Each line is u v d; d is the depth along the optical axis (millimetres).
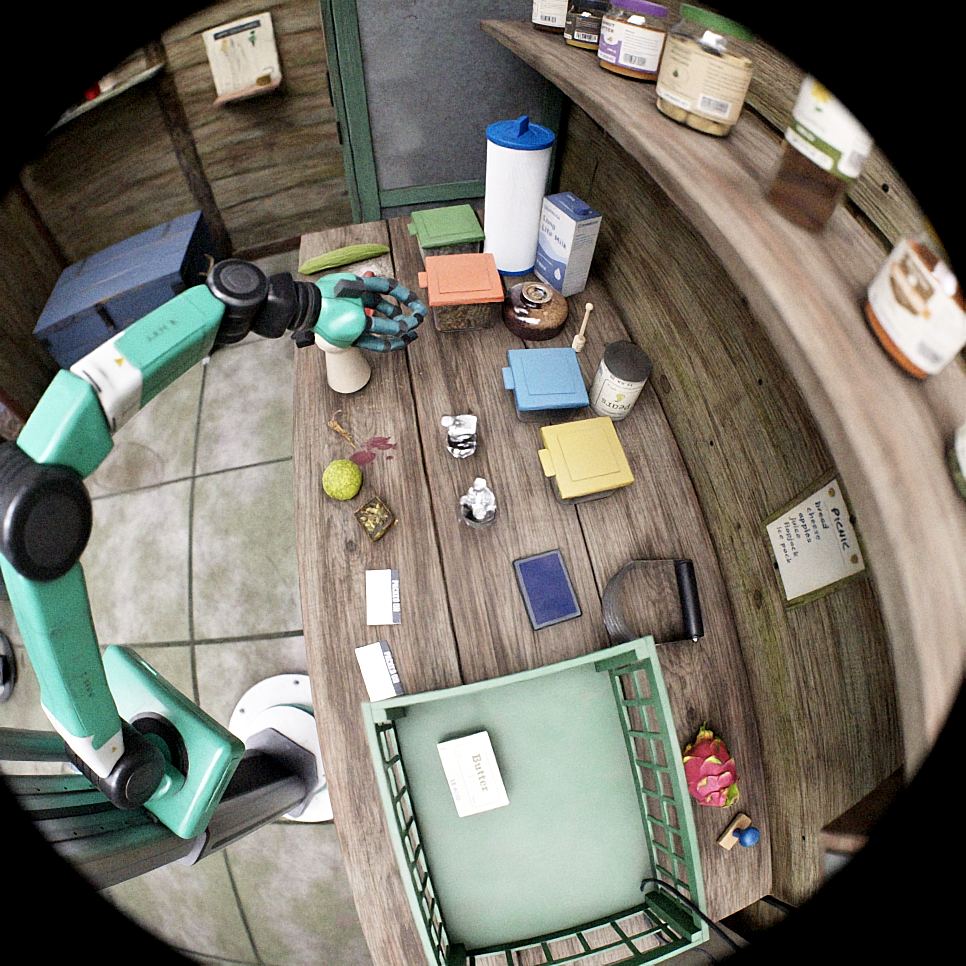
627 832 493
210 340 421
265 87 1276
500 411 767
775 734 543
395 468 726
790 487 513
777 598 550
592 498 704
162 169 1555
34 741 416
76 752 383
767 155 307
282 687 1332
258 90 1279
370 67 672
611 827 498
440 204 1043
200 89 1263
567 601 629
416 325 598
